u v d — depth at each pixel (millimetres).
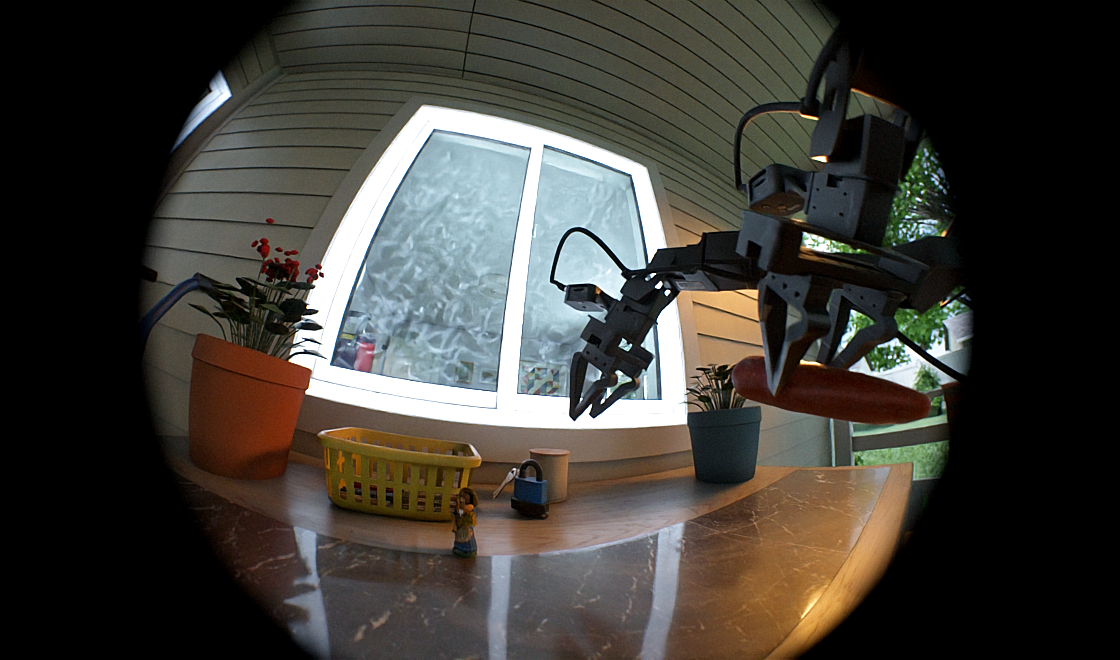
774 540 152
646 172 1028
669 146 1243
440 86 832
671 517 273
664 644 71
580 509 329
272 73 524
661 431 608
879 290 84
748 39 573
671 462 592
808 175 115
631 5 574
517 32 717
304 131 548
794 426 839
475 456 281
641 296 282
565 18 657
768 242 93
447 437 454
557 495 364
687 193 1088
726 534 193
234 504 101
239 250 381
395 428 425
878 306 87
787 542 139
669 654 63
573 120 1001
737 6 456
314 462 309
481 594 122
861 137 59
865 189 67
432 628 79
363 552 135
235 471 142
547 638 84
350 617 65
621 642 79
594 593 131
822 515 158
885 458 1645
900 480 134
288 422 232
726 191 1328
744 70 717
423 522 228
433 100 773
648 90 947
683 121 1074
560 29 706
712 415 435
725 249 213
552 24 685
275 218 443
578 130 978
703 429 446
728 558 148
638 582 140
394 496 225
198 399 129
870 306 94
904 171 53
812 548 114
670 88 914
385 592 98
